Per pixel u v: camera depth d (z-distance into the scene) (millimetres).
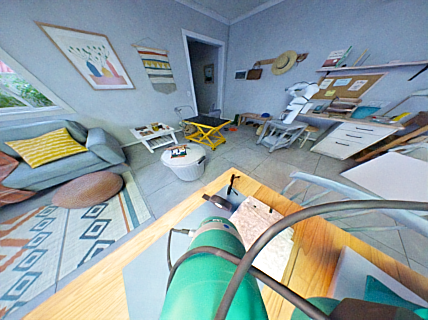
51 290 583
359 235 766
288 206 371
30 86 2578
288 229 306
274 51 1683
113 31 1157
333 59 1295
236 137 2232
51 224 863
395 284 217
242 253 98
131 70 1429
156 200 1031
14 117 1077
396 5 956
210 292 63
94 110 1429
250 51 1898
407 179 867
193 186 1166
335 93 1500
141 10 1193
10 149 996
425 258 661
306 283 228
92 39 1098
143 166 1476
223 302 50
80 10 977
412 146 978
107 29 1126
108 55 1225
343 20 1160
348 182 1173
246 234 281
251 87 2256
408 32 985
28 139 1010
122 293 221
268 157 1602
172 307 61
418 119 1136
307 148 1802
